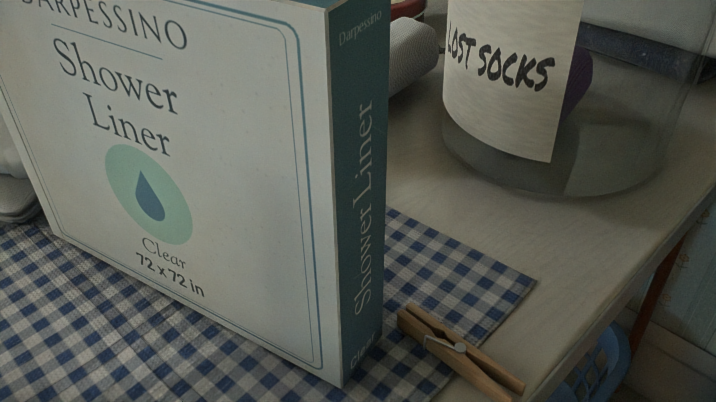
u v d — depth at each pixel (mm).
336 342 273
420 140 457
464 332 320
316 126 204
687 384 1152
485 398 291
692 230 1009
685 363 1134
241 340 322
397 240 375
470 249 366
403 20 495
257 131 222
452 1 379
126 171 291
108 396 299
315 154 212
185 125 244
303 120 206
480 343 314
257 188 241
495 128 381
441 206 399
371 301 289
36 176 351
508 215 389
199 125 239
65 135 305
